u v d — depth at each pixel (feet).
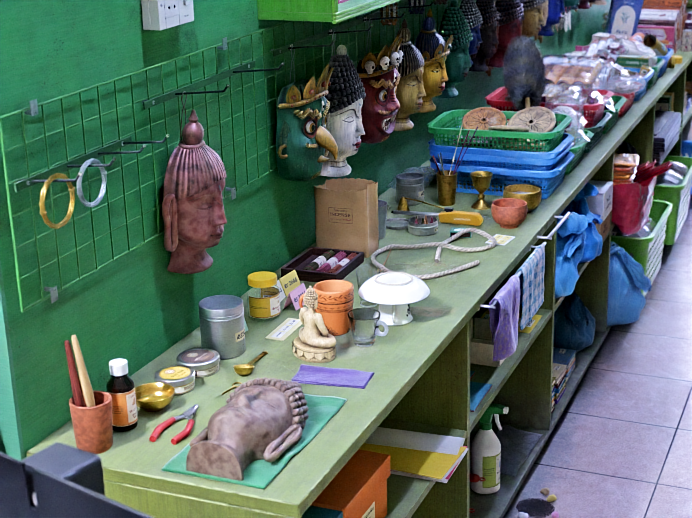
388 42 11.051
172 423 6.931
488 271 9.206
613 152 12.850
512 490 10.333
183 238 7.706
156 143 7.604
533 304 9.686
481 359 9.837
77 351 6.539
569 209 12.242
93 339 7.185
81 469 4.540
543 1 14.373
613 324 13.669
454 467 8.262
